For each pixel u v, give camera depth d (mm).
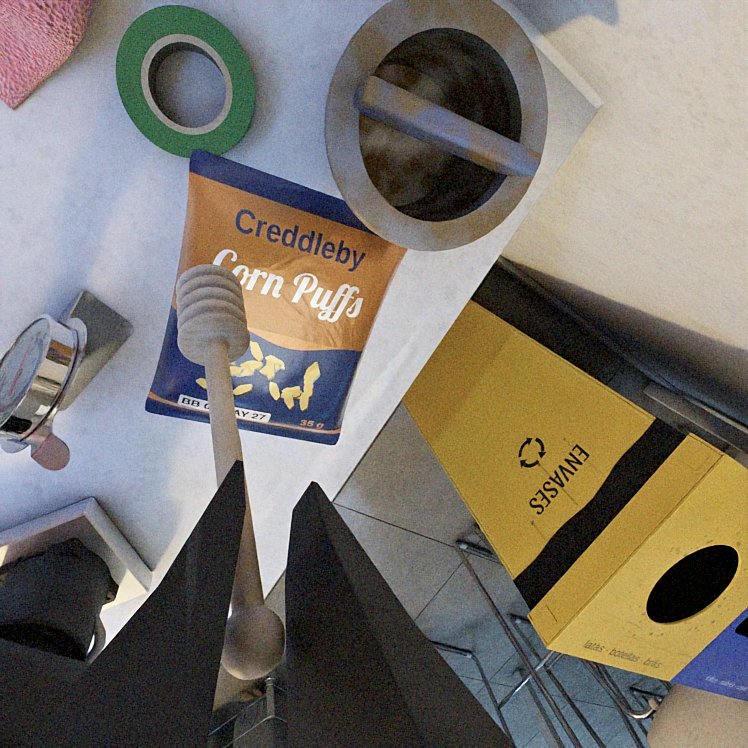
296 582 94
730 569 699
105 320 267
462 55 208
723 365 749
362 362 317
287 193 241
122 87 210
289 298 248
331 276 248
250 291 242
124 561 319
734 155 249
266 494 343
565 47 252
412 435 1435
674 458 566
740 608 670
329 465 345
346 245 247
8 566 294
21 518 307
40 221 240
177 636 55
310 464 341
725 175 271
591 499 643
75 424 289
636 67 233
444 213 232
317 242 241
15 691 203
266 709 1570
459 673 2021
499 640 1986
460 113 252
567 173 415
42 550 300
